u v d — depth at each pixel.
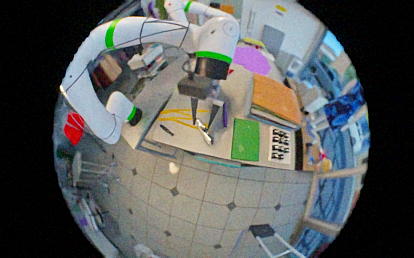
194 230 0.892
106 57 0.698
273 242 0.704
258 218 0.922
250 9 0.603
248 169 1.151
